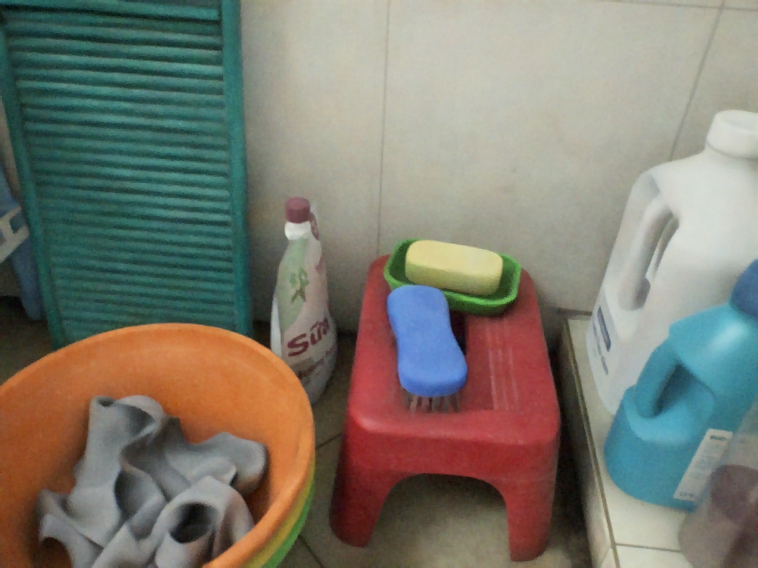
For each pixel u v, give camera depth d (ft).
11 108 2.083
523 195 2.295
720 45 1.928
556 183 2.254
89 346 1.952
